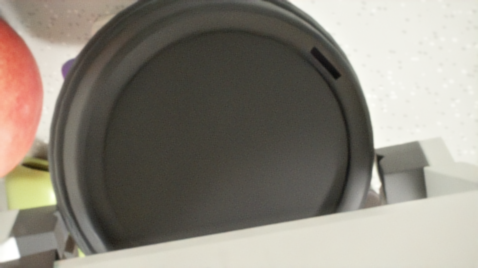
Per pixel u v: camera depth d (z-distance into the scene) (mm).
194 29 203
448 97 409
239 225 213
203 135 209
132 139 206
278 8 211
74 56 465
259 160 211
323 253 172
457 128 420
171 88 206
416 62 402
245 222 213
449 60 396
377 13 391
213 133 209
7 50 429
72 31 454
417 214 178
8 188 505
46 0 445
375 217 179
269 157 212
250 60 208
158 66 205
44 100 496
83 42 457
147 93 205
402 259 166
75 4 441
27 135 435
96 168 204
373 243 172
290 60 209
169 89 206
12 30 442
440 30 387
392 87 415
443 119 419
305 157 213
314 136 212
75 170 205
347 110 211
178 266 176
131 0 428
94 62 208
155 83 205
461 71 398
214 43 206
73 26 451
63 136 210
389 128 433
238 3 205
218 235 185
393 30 394
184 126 208
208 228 212
